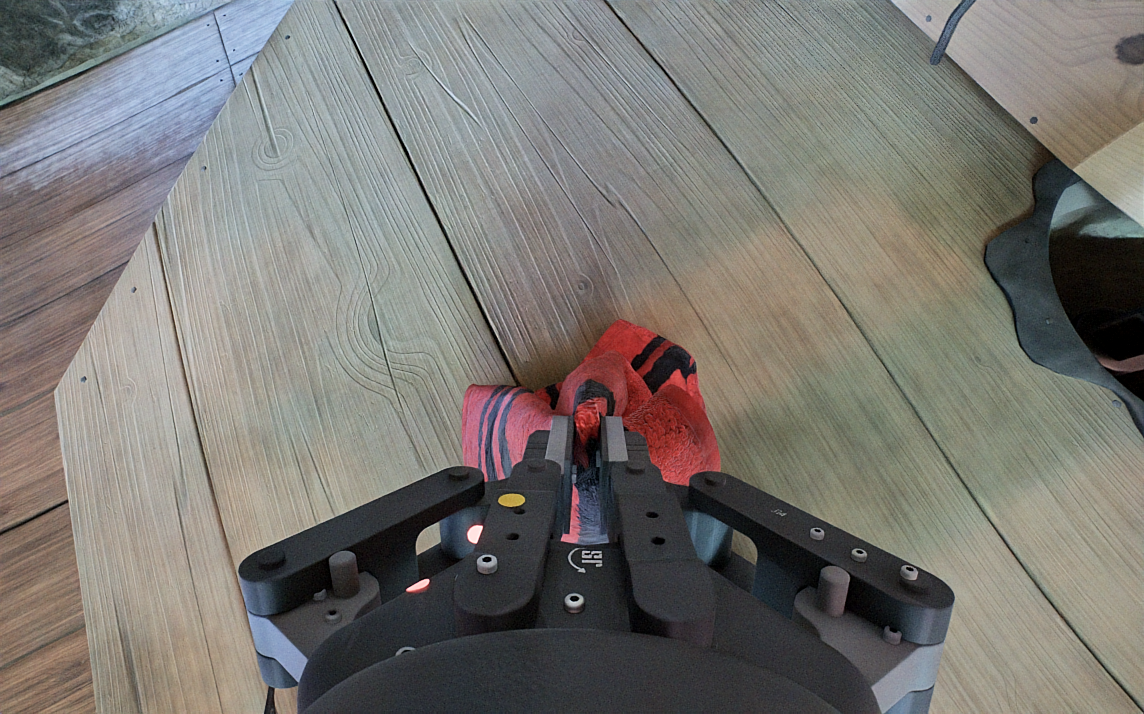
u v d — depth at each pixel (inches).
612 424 6.60
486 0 21.74
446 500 4.77
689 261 17.00
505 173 18.79
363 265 18.29
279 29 22.76
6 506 43.40
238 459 16.67
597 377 8.87
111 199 52.79
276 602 3.62
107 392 18.03
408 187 19.08
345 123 20.42
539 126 19.27
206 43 58.63
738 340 16.06
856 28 19.24
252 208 19.69
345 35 22.07
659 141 18.52
